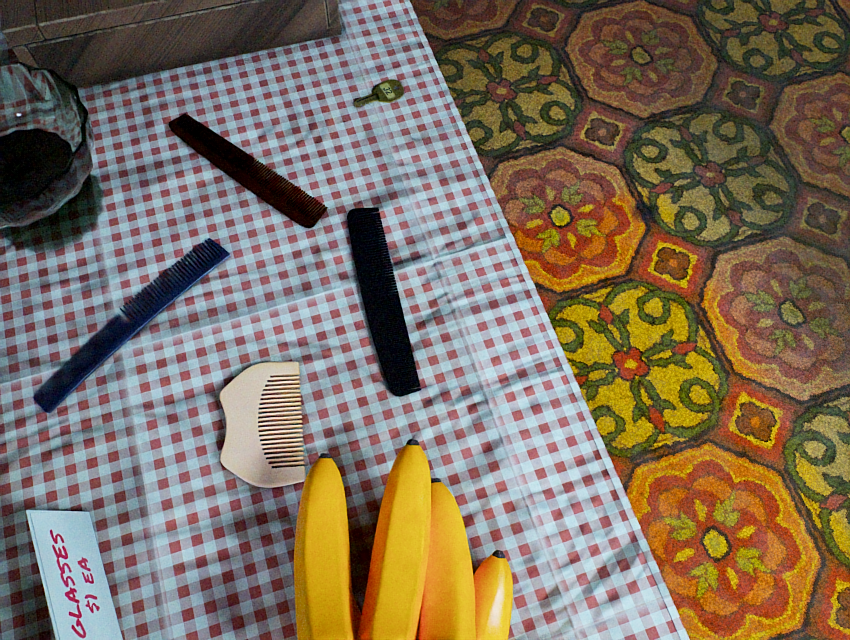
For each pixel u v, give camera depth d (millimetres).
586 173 1562
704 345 1405
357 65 718
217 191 657
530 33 1720
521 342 602
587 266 1472
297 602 463
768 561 1246
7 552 530
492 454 564
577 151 1585
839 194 1549
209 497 548
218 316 608
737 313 1434
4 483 550
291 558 531
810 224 1518
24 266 624
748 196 1544
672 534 1262
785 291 1454
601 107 1634
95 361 589
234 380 576
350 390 583
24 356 591
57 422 570
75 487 550
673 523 1270
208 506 545
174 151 674
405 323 605
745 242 1498
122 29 655
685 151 1589
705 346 1404
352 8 748
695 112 1632
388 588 455
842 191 1552
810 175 1567
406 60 721
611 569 531
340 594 453
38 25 628
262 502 547
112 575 525
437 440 568
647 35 1722
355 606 490
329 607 445
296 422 566
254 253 632
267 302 613
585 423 575
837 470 1311
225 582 524
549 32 1722
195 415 573
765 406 1357
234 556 531
